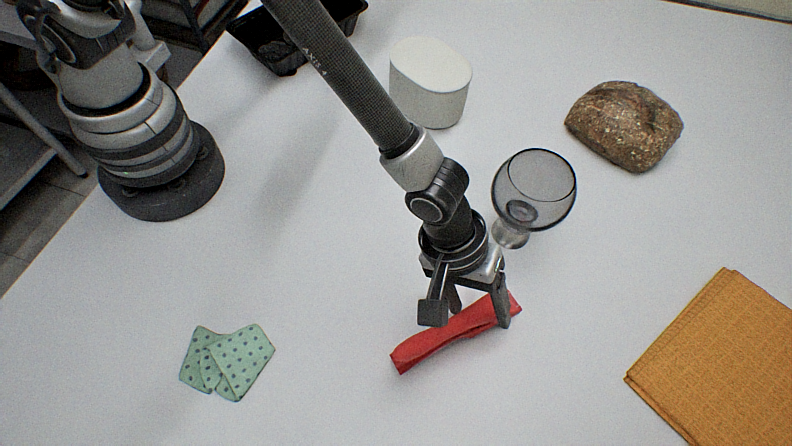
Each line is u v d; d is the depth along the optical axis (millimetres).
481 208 699
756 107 823
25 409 540
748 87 850
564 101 824
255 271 637
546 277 641
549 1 980
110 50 467
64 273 630
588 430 539
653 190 723
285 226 676
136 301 611
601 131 715
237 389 545
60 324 593
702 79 860
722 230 687
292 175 726
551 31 928
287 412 542
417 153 345
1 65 1836
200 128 712
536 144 769
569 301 623
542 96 830
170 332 590
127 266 638
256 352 567
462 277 460
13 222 1664
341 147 758
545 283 636
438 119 751
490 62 875
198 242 659
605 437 535
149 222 675
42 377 559
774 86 852
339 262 647
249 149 752
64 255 645
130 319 598
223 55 871
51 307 605
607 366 578
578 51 896
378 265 645
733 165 753
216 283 627
